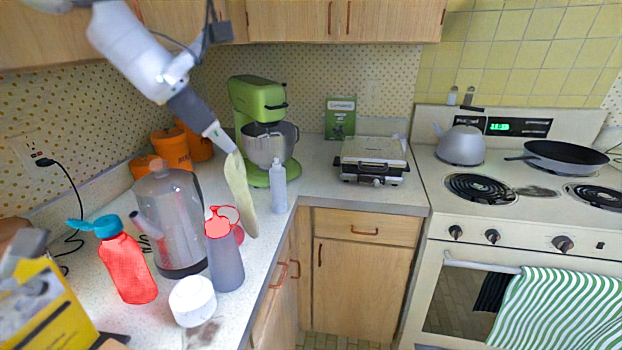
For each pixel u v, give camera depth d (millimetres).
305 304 1298
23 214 723
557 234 858
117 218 523
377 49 1277
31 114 727
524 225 862
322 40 1001
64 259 723
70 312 472
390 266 1088
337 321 1313
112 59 397
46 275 428
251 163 1116
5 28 402
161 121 1186
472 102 1311
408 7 909
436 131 1239
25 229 385
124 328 559
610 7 1080
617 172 1110
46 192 773
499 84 1256
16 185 709
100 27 370
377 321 1263
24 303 400
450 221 901
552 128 1246
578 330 929
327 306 1272
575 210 894
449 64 1251
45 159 747
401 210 934
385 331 1288
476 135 1122
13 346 401
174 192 569
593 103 1236
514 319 950
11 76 685
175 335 544
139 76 407
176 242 614
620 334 925
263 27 1013
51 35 456
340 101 1319
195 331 550
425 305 1100
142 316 580
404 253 1044
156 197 556
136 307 598
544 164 1113
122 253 531
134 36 389
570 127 1234
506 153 1273
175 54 1240
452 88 1257
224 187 1026
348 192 991
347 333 1345
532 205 917
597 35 1124
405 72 1304
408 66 1290
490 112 1261
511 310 936
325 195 975
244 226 645
